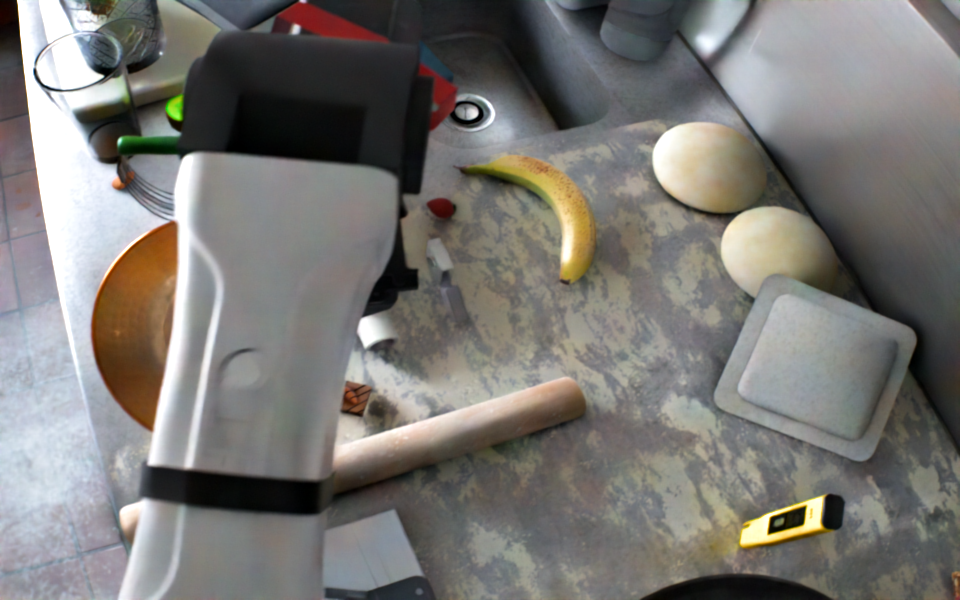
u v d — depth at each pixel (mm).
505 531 682
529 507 695
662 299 808
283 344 217
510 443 721
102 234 774
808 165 858
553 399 701
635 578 673
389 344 746
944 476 746
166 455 206
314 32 301
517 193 848
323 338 221
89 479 1498
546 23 1016
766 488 724
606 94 940
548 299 794
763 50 857
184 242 227
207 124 236
